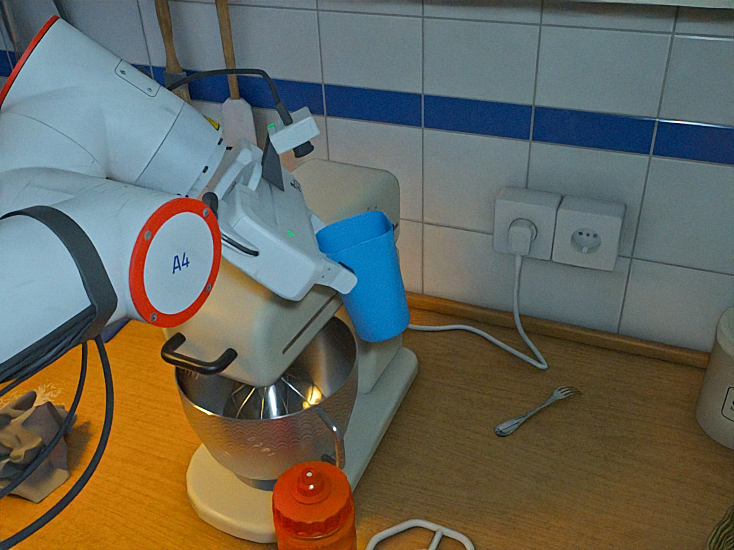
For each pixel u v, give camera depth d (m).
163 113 0.519
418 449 0.918
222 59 1.085
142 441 0.949
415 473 0.886
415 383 1.021
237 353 0.676
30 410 0.924
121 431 0.965
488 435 0.933
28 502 0.872
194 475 0.853
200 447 0.891
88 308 0.376
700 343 1.019
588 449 0.907
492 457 0.902
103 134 0.501
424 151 1.032
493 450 0.912
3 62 1.264
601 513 0.827
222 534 0.823
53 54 0.484
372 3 0.949
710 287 0.970
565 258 0.983
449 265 1.118
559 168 0.966
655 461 0.887
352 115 1.047
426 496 0.857
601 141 0.924
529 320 1.096
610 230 0.936
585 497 0.846
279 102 0.546
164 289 0.427
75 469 0.913
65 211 0.398
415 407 0.981
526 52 0.904
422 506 0.845
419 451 0.915
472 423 0.952
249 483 0.837
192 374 0.843
